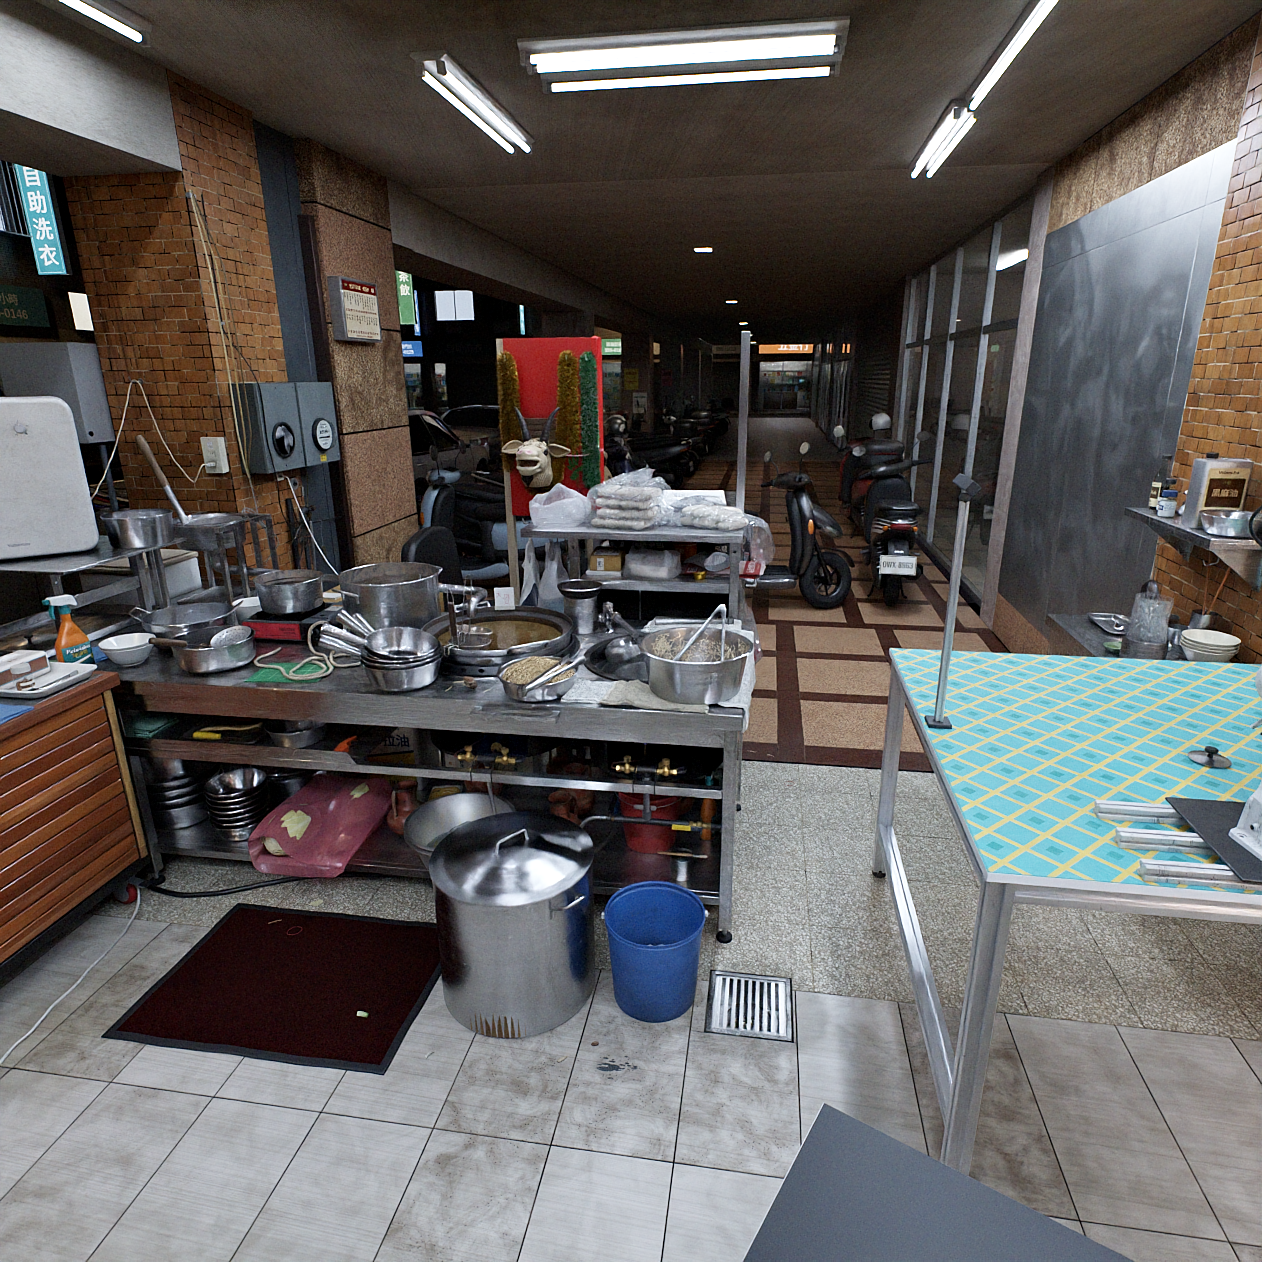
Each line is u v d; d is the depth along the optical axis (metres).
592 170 4.926
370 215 4.894
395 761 3.192
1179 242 3.278
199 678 2.626
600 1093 2.045
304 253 4.351
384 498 5.229
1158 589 3.070
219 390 3.663
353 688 2.536
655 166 4.839
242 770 2.974
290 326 4.281
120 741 2.620
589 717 2.394
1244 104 2.859
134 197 3.443
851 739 4.026
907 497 6.949
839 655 5.232
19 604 5.704
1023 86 3.521
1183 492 3.162
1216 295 2.987
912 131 4.166
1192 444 3.111
